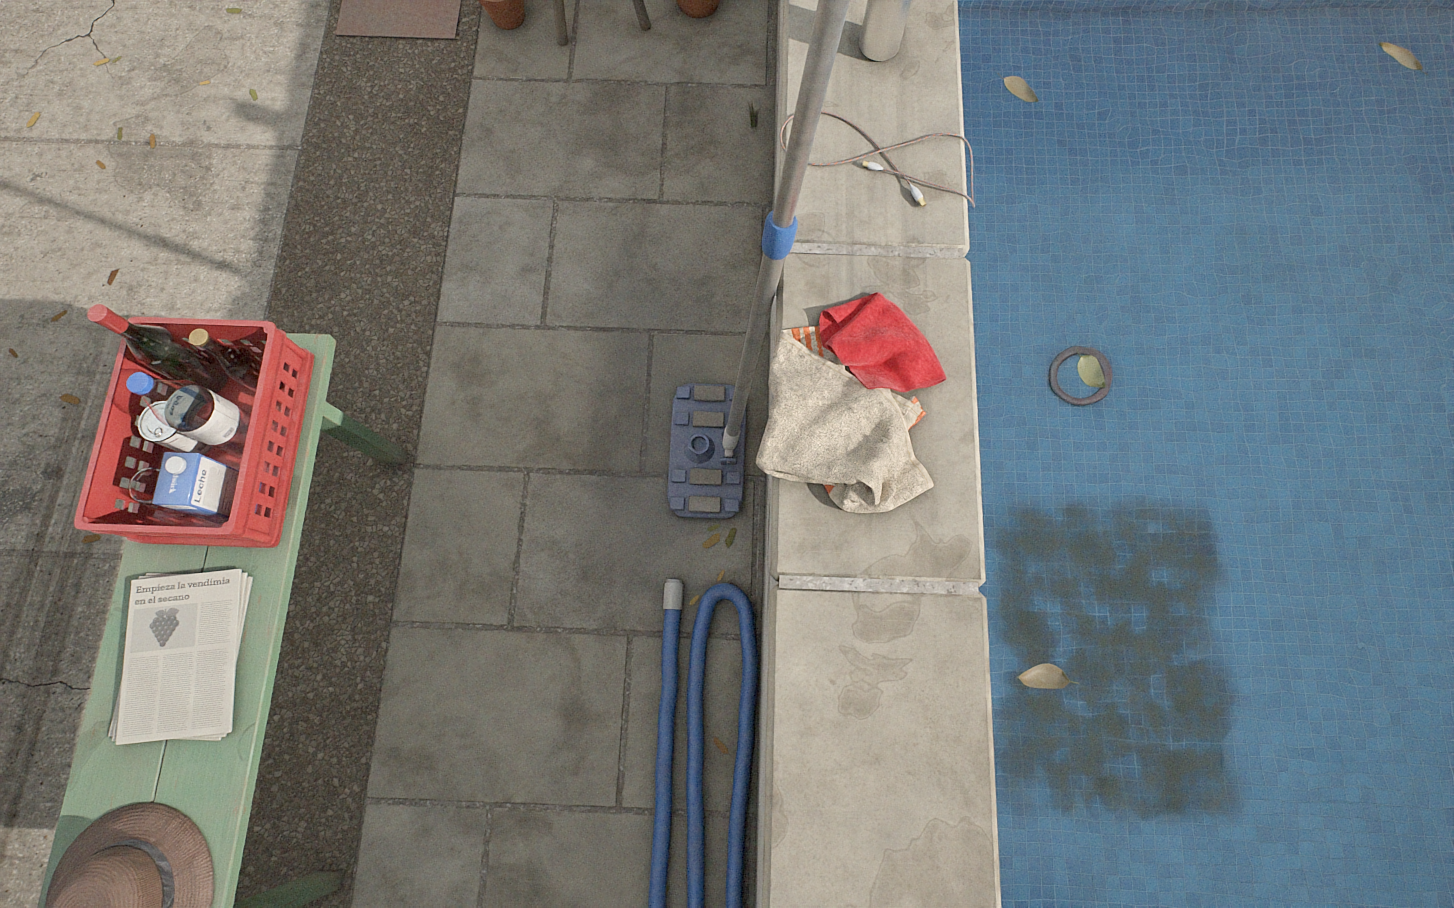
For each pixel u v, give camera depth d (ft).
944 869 3.195
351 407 6.824
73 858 4.519
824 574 3.508
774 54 7.799
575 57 7.786
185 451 5.039
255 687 4.794
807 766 3.297
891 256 3.924
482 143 7.524
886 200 4.004
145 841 4.503
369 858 5.894
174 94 7.666
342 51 7.800
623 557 6.486
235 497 4.600
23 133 7.548
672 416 6.731
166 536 4.937
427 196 7.371
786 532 3.554
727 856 5.899
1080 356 4.196
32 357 6.944
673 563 6.474
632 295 7.108
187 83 7.700
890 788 3.275
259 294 7.106
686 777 5.968
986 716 3.350
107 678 4.807
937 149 4.084
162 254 7.210
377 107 7.628
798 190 3.067
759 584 6.429
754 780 6.039
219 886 4.508
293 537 5.050
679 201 7.372
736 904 5.705
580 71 7.743
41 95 7.662
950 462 3.641
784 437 3.531
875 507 3.512
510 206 7.346
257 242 7.244
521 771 6.053
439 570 6.456
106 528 4.551
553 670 6.251
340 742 6.106
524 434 6.762
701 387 6.750
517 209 7.337
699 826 5.845
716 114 7.615
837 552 3.531
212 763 4.680
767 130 7.568
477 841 5.924
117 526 4.554
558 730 6.132
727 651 6.290
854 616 3.459
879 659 3.411
